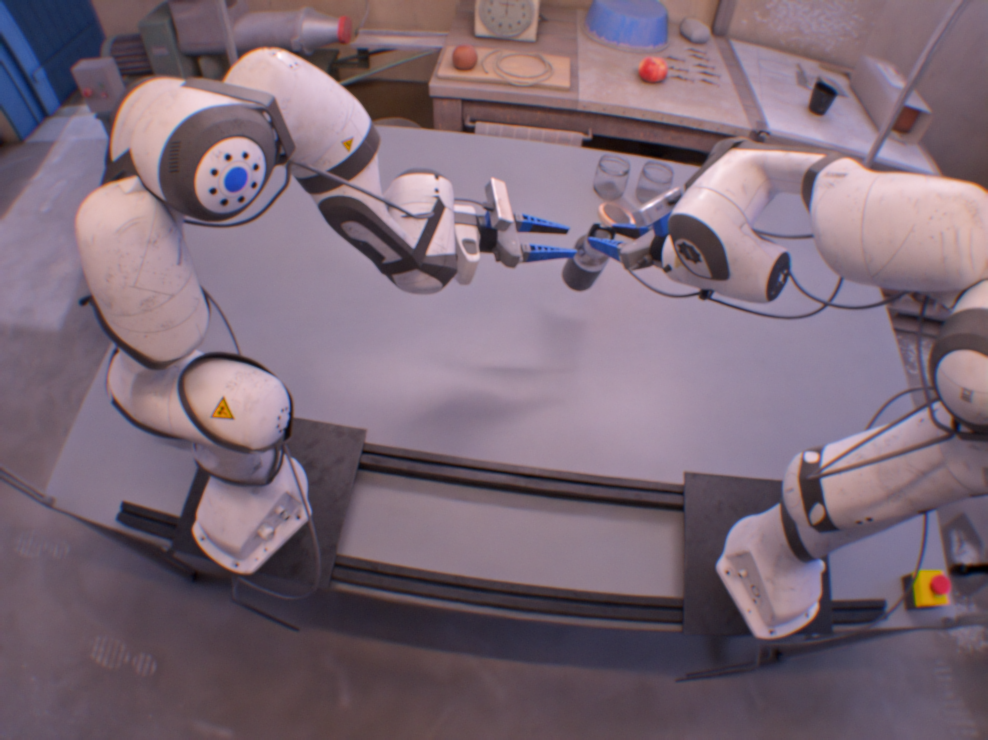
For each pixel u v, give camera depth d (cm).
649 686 142.5
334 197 62.4
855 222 44.7
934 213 37.8
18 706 125.7
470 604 90.0
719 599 86.7
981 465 41.1
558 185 148.7
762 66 187.5
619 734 134.8
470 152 155.2
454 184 147.2
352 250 132.9
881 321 128.4
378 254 71.9
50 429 176.8
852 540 67.8
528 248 93.8
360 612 152.5
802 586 78.8
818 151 56.3
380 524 97.3
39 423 177.6
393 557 94.2
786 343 122.9
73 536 156.1
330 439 101.0
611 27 179.1
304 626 149.0
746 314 127.1
